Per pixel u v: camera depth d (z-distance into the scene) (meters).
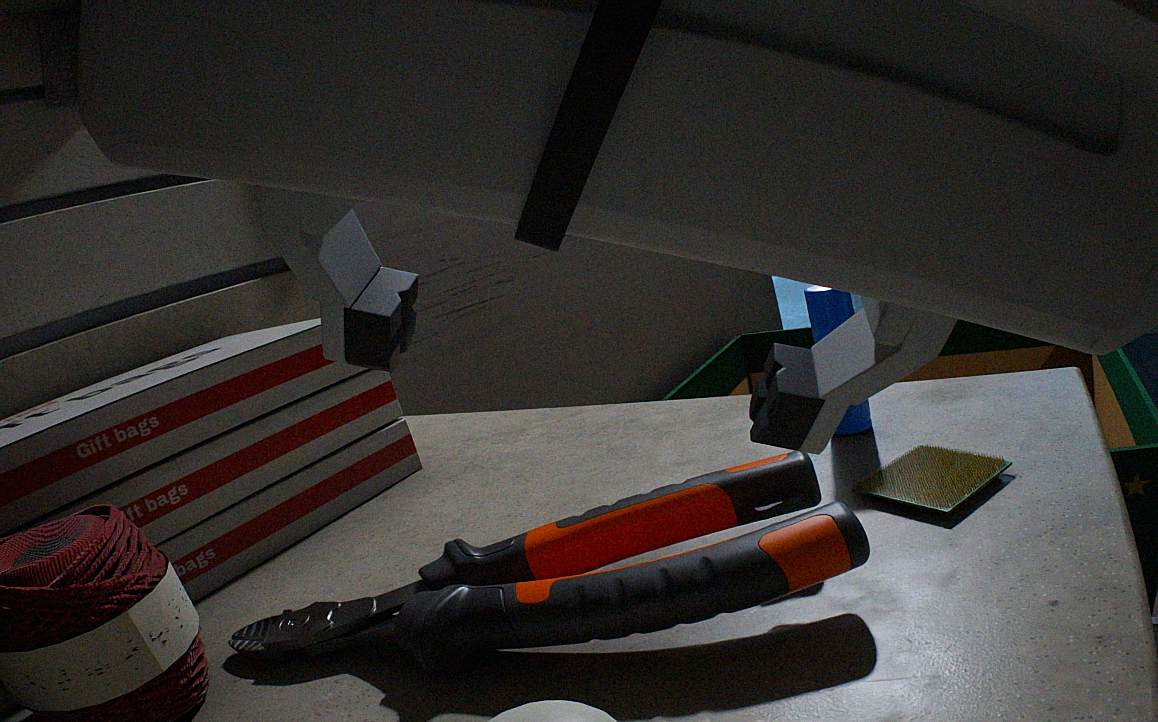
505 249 0.741
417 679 0.190
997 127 0.093
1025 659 0.136
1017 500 0.206
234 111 0.108
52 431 0.221
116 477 0.242
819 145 0.100
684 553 0.183
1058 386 0.284
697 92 0.098
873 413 0.315
